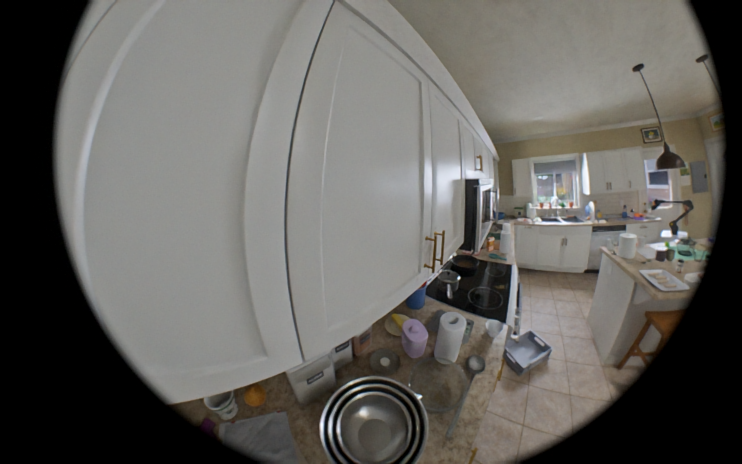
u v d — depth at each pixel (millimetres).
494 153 2223
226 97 136
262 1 156
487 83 1273
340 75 275
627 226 831
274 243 158
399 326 521
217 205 121
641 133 966
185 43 87
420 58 495
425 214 440
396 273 331
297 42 203
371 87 336
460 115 855
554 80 992
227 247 119
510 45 795
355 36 311
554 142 2261
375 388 200
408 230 383
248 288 120
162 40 63
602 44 458
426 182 460
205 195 112
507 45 802
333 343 171
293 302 153
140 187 56
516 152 2805
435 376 266
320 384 196
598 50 515
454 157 703
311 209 205
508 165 2891
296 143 200
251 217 144
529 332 698
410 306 681
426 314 624
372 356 362
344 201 257
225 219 125
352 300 231
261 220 152
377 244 300
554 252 1581
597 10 304
